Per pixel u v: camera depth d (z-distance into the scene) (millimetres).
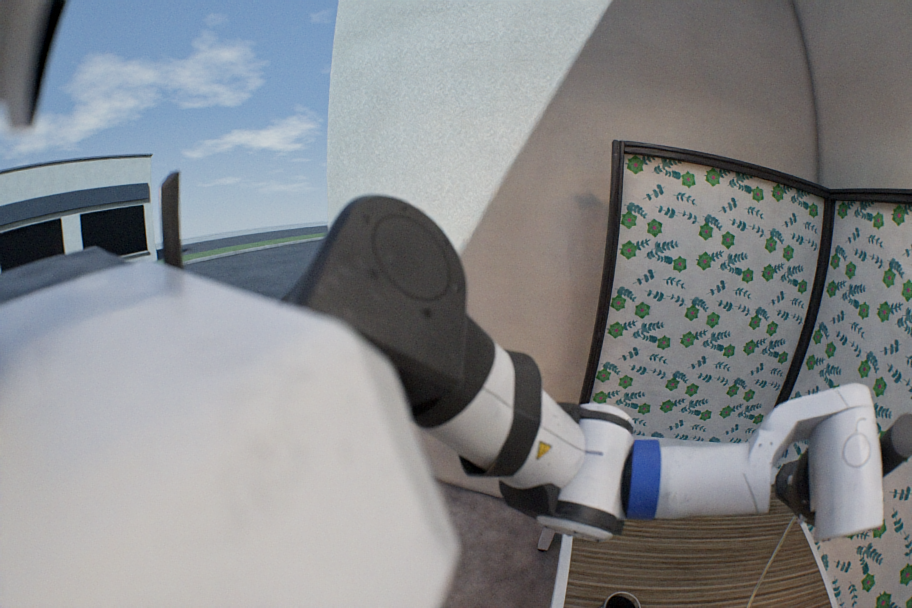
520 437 213
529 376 227
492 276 1135
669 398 804
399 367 140
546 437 227
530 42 841
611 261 760
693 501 181
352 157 1221
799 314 574
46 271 69
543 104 899
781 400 624
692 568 396
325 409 55
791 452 525
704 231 658
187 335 56
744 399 702
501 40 873
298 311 78
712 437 769
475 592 919
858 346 339
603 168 889
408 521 54
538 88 887
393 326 141
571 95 855
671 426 820
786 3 352
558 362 1124
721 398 735
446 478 1517
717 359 719
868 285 314
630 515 221
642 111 782
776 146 606
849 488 72
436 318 165
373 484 54
